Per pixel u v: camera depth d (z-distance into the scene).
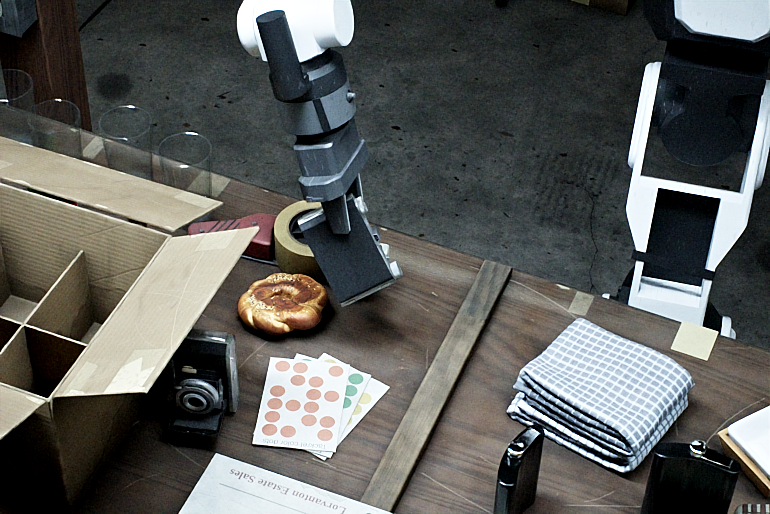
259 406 1.904
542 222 3.255
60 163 1.976
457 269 2.085
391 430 1.882
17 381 1.838
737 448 1.828
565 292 2.059
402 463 1.822
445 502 1.807
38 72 2.287
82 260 1.911
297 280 2.017
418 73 3.611
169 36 3.690
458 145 3.428
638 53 3.689
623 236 3.230
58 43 2.277
